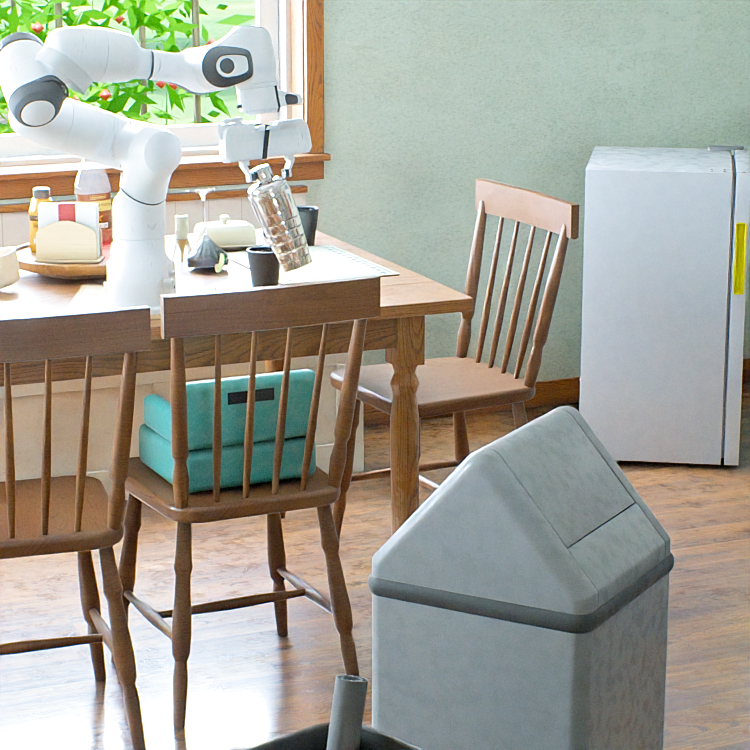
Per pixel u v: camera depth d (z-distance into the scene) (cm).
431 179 643.2
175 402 411.7
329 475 435.6
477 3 636.5
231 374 582.1
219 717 434.3
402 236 643.5
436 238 648.2
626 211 593.3
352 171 632.2
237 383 427.1
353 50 623.9
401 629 330.3
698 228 591.5
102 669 451.8
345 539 545.5
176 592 426.5
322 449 598.0
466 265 654.4
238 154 445.3
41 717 434.1
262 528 554.2
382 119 632.4
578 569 316.7
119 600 413.2
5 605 497.8
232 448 430.7
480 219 542.1
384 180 637.0
